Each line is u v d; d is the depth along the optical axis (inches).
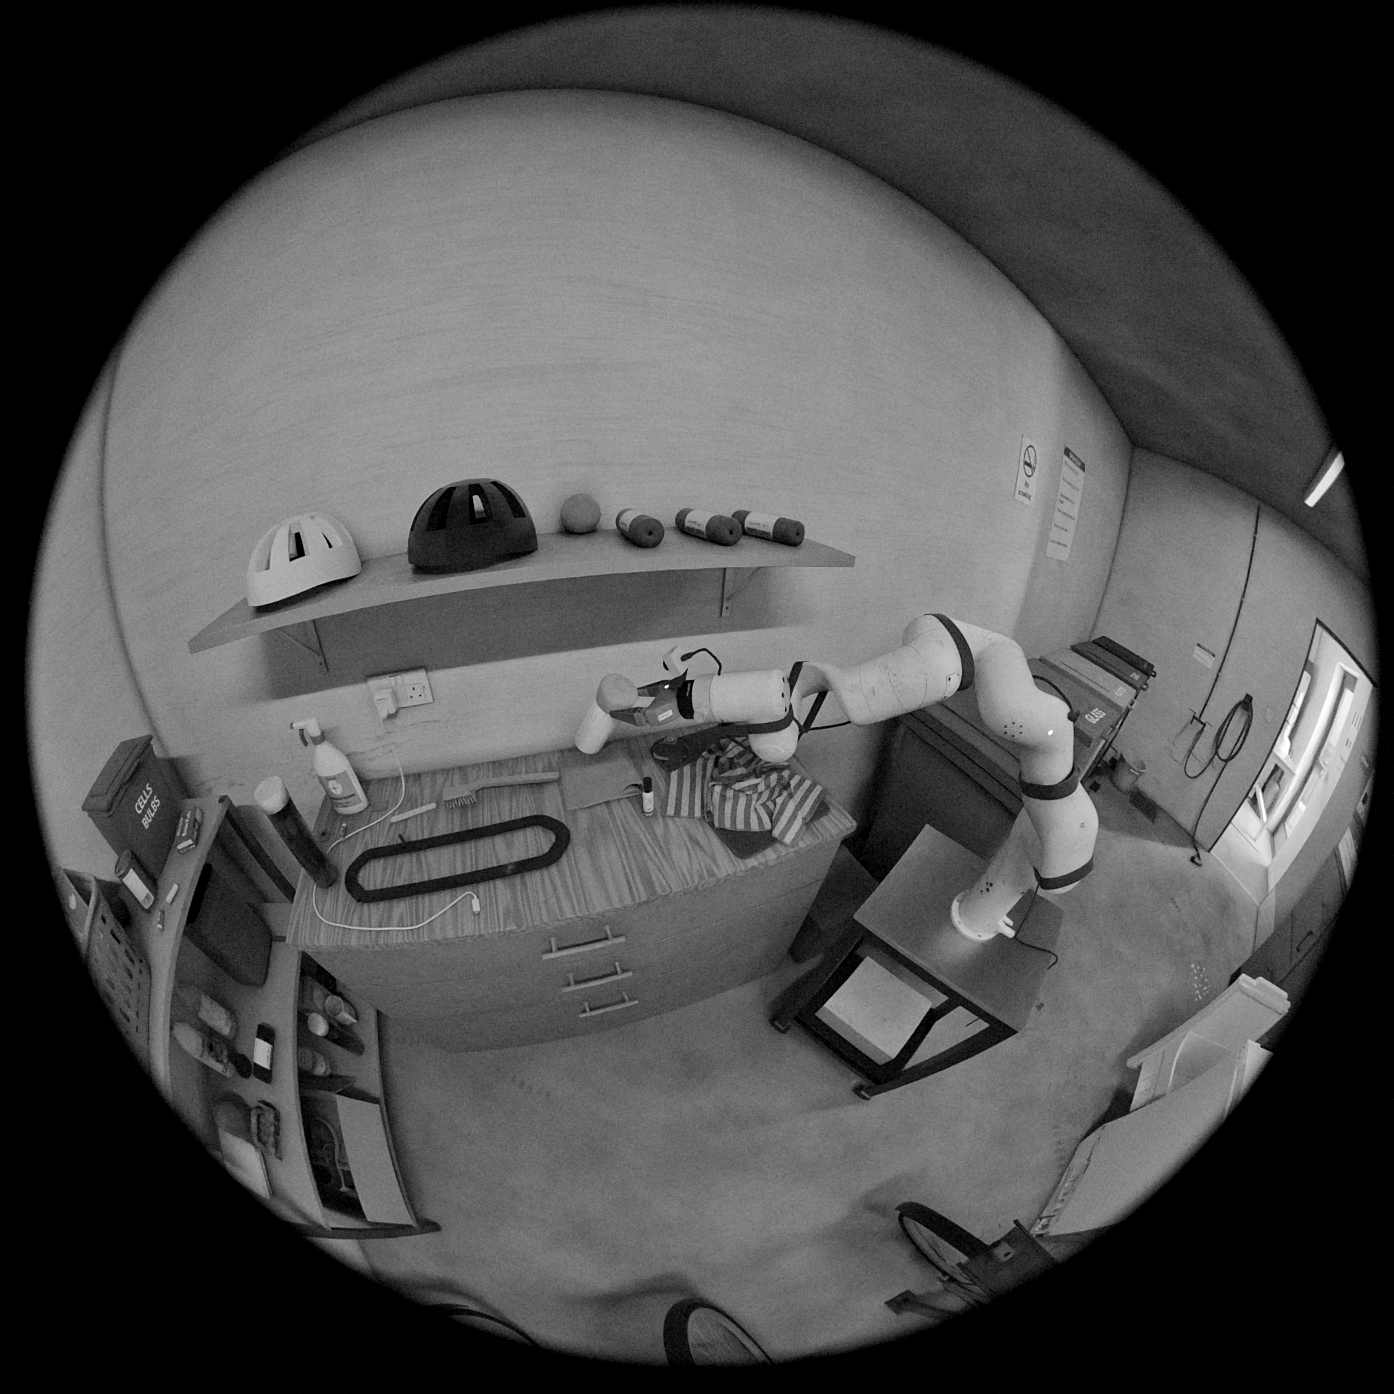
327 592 17.20
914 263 26.05
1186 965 28.99
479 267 16.48
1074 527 63.29
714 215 19.51
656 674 39.87
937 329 31.47
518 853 27.97
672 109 10.31
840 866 52.92
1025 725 15.25
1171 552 63.57
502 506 19.79
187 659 17.03
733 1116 32.13
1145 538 71.47
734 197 18.65
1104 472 61.56
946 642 18.07
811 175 17.90
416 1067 29.72
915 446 38.54
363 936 18.64
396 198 8.74
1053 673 57.34
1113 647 79.54
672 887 27.02
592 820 31.82
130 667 11.68
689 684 24.74
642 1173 24.28
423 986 23.42
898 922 25.88
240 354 9.37
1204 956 27.27
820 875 36.87
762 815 33.30
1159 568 69.08
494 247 15.90
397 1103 23.67
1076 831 14.67
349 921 19.16
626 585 34.39
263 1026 12.46
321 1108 14.50
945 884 28.57
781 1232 16.25
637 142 12.75
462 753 35.13
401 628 27.73
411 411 20.51
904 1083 26.13
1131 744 85.54
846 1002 36.75
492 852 27.62
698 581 36.91
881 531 42.43
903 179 17.18
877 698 19.59
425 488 23.84
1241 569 39.58
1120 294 15.79
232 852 25.45
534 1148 24.85
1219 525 43.89
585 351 23.53
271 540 14.06
